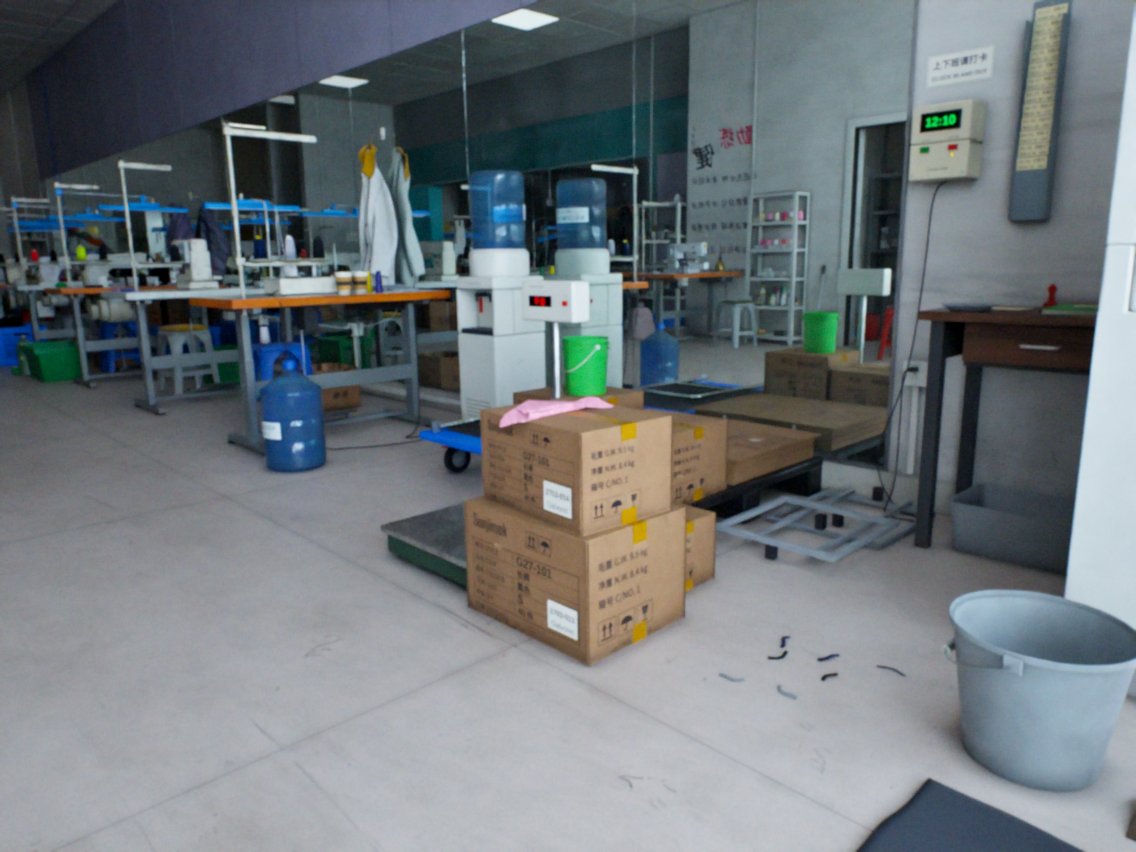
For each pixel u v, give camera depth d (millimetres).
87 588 2304
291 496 3189
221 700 1701
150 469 3644
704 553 2260
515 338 3924
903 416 2922
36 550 2620
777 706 1649
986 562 2404
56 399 5614
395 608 2142
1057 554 2292
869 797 1368
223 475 3522
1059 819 1308
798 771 1440
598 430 1779
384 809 1355
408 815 1339
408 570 2405
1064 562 2283
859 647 1893
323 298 3891
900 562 2414
